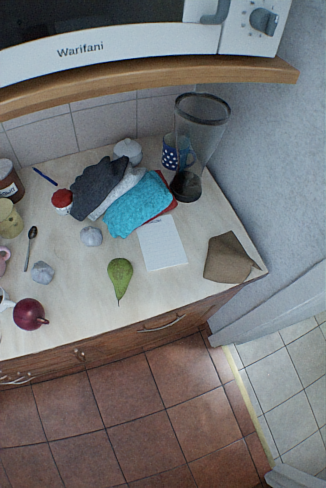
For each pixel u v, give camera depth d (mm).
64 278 606
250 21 243
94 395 1201
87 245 623
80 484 951
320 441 1055
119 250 648
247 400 1204
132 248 652
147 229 674
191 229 687
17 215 627
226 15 203
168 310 581
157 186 658
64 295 585
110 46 241
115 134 805
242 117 587
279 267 633
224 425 1141
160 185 661
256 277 628
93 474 988
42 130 686
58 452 1031
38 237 656
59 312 565
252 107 537
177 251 647
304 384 1237
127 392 1218
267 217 628
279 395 1213
